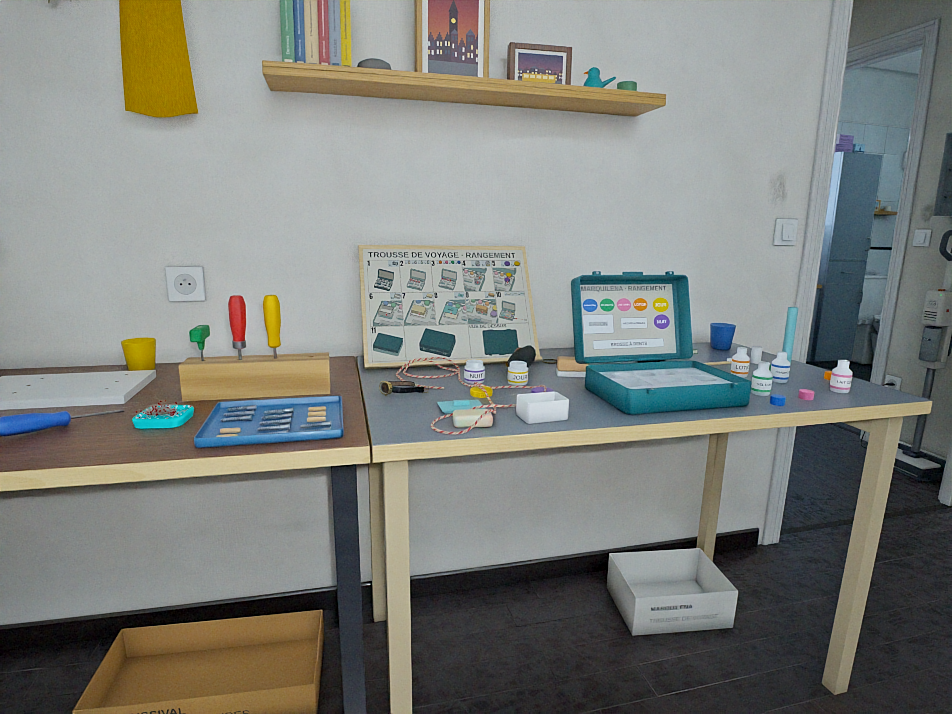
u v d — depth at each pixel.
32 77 1.178
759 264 1.731
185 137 1.276
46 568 1.401
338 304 1.443
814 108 1.663
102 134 1.234
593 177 1.538
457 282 1.421
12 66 1.165
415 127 1.396
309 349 1.449
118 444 0.834
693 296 1.697
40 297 1.271
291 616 1.460
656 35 1.496
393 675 0.997
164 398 1.065
